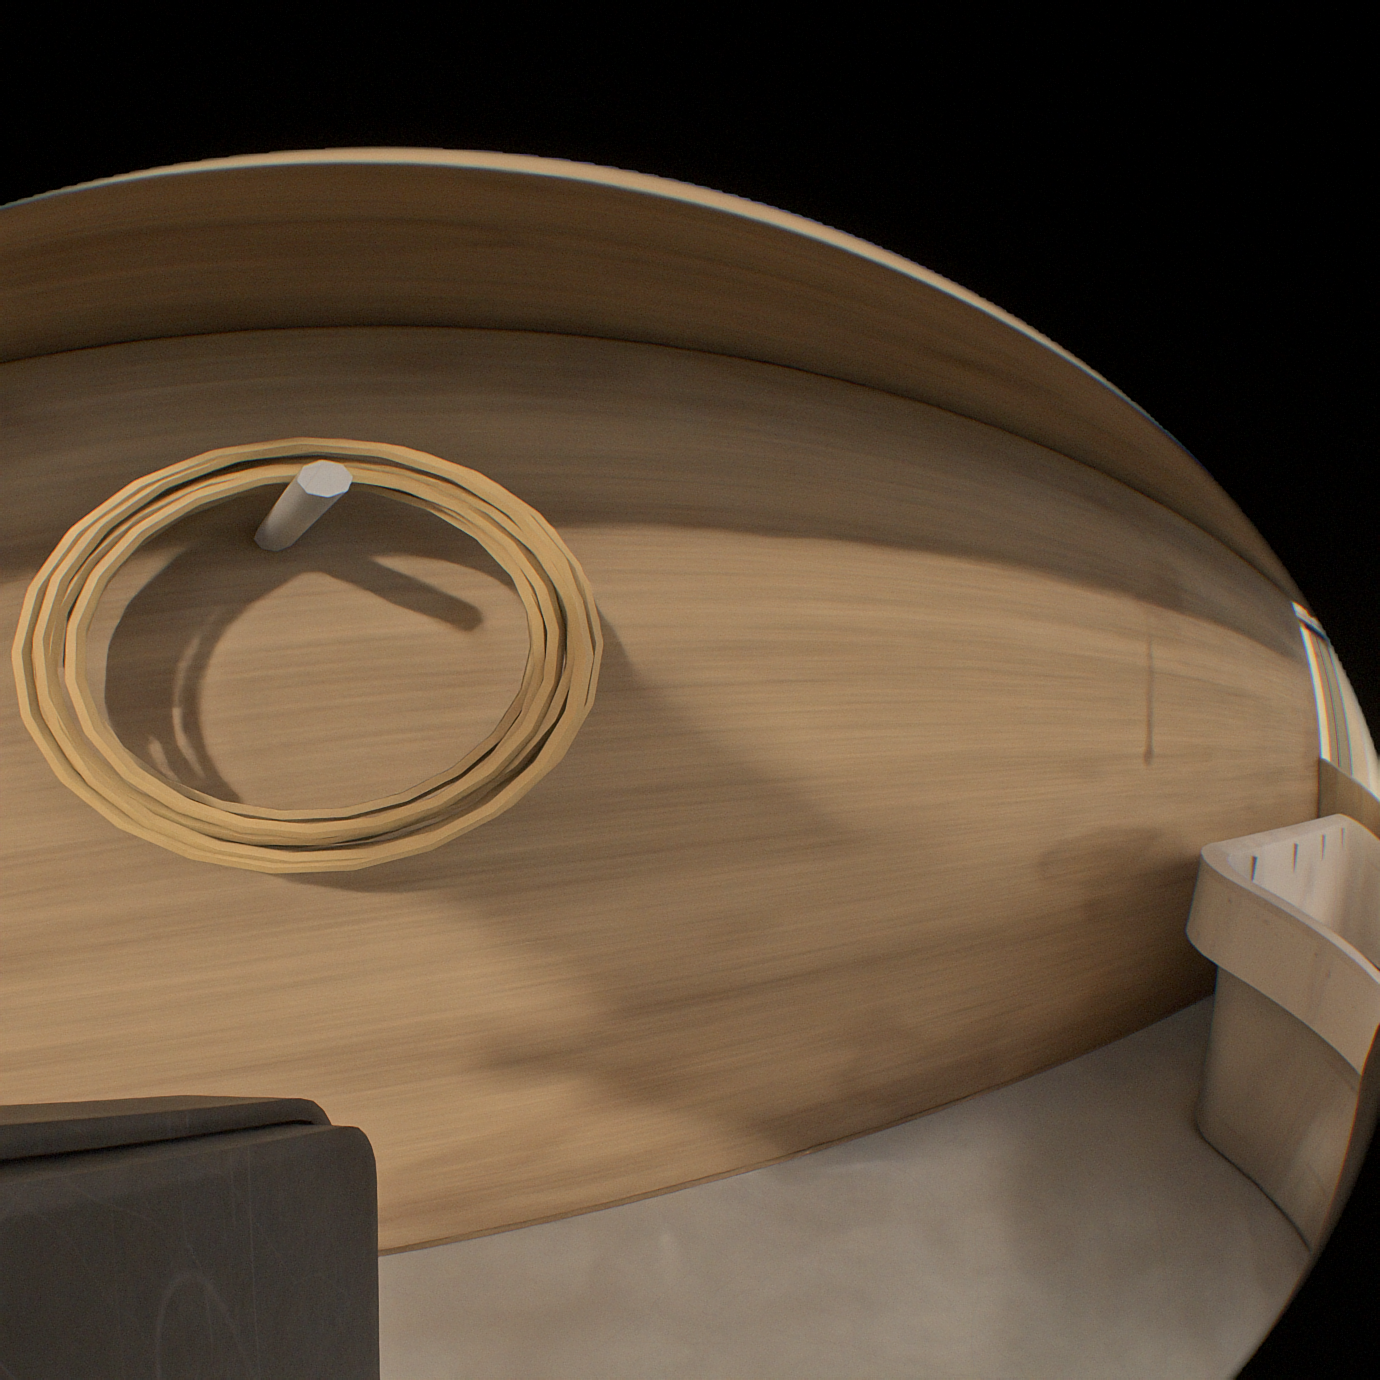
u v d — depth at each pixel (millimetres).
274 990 229
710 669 213
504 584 193
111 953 215
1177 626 241
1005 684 234
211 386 156
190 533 173
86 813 198
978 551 211
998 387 134
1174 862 296
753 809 235
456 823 180
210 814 171
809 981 267
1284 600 256
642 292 120
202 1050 232
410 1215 275
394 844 181
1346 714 1025
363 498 177
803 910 254
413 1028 243
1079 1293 205
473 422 172
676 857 236
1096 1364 172
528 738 177
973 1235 246
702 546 197
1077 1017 320
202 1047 232
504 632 199
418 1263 274
